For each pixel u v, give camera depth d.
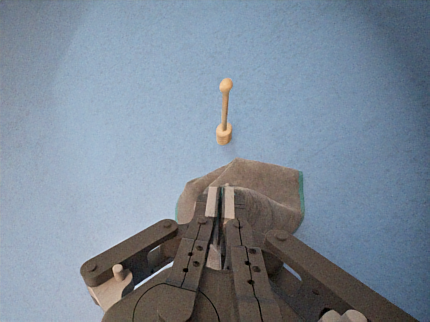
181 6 0.350
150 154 0.347
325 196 0.246
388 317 0.065
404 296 0.212
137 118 0.364
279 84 0.278
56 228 0.416
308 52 0.268
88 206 0.389
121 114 0.379
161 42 0.359
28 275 0.435
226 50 0.312
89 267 0.097
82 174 0.403
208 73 0.319
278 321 0.062
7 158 0.504
